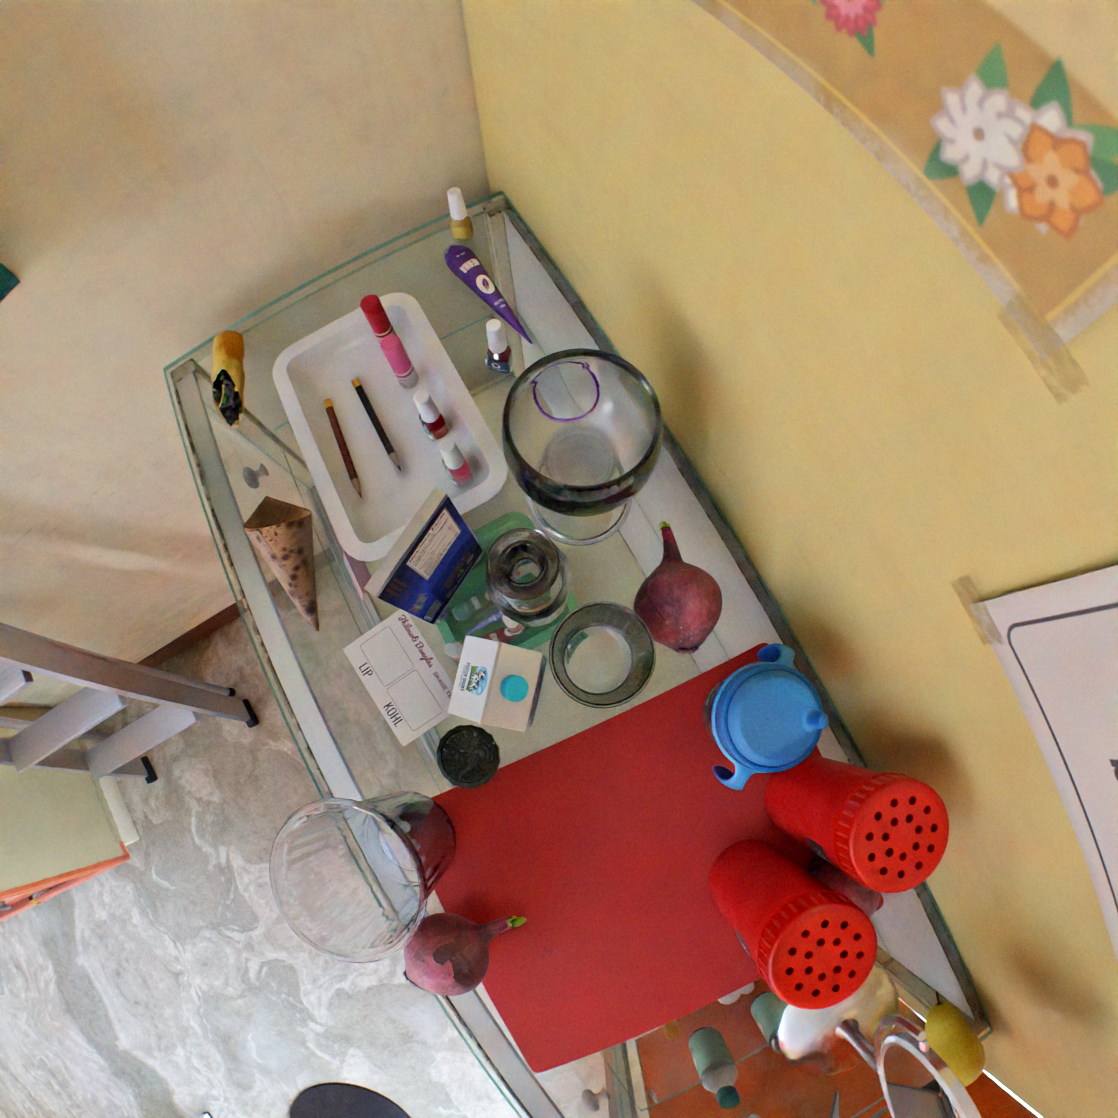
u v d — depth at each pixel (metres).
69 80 0.285
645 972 0.462
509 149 0.542
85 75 0.292
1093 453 0.170
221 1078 1.196
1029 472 0.205
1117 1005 0.236
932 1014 0.431
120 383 0.614
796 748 0.383
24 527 0.697
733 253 0.321
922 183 0.174
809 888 0.345
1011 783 0.300
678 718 0.510
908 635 0.351
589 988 0.459
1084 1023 0.276
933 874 0.459
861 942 0.308
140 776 1.324
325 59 0.413
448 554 0.451
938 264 0.196
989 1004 0.432
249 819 1.369
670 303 0.430
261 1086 1.198
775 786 0.472
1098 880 0.233
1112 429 0.158
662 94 0.284
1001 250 0.161
